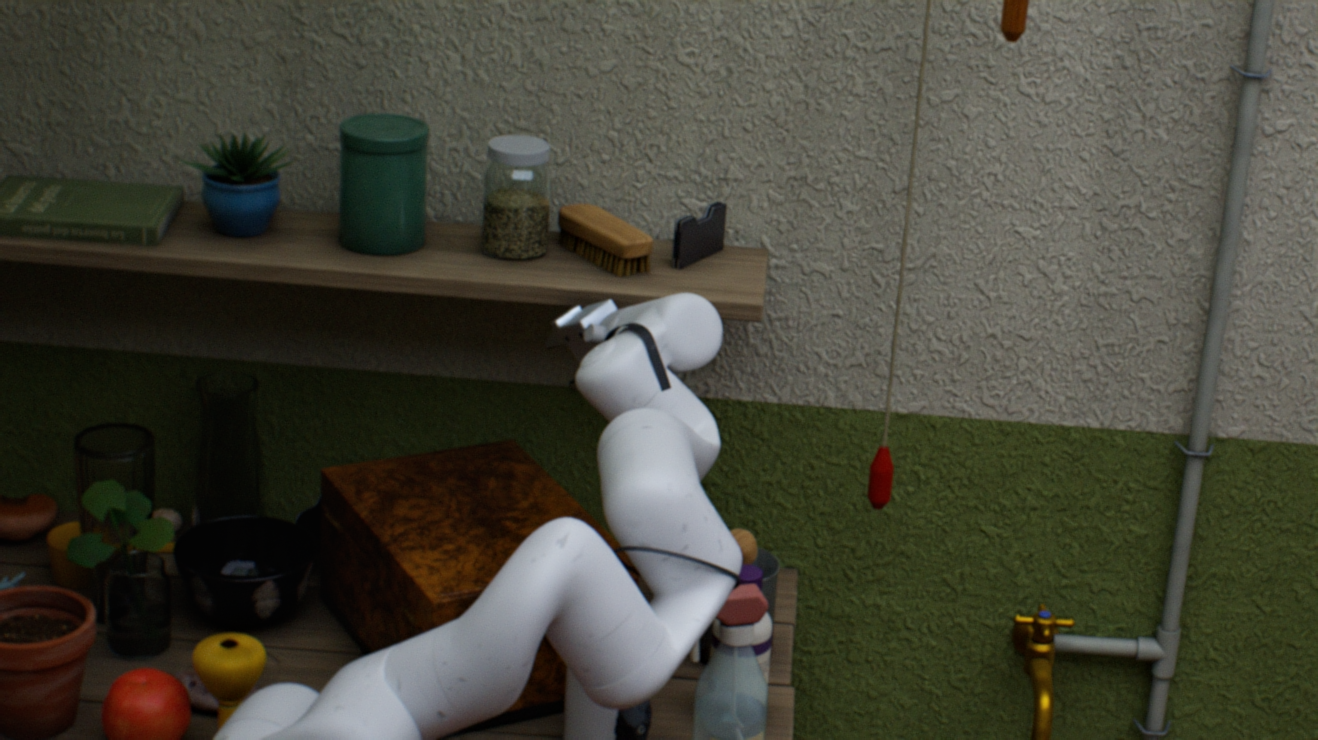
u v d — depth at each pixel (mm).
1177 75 2620
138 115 2578
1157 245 2689
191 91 2571
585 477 2756
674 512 2029
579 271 2526
